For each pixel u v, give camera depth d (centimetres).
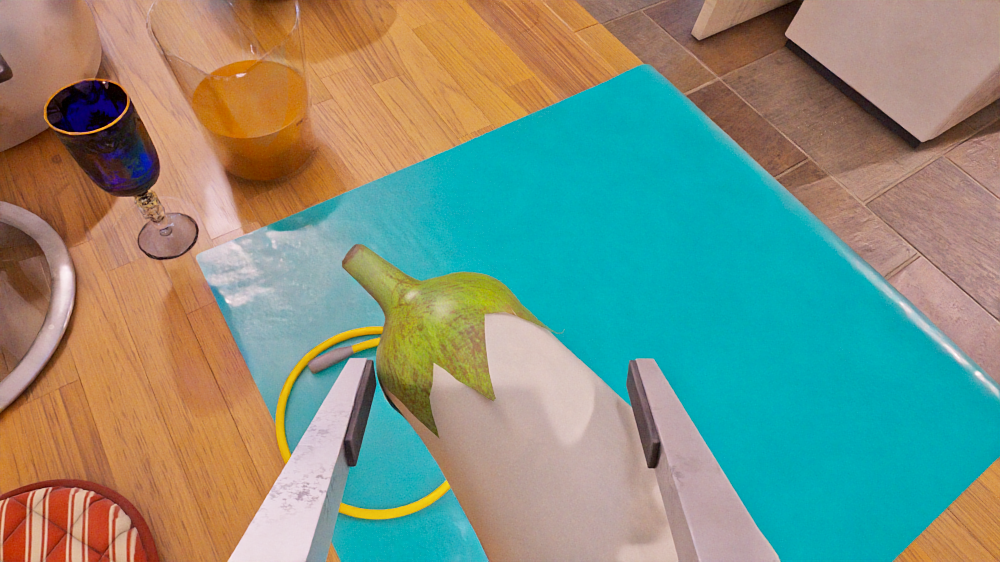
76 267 51.4
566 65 70.1
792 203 61.2
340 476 15.1
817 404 50.2
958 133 205.7
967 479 47.9
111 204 55.0
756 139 196.1
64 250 51.2
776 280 56.5
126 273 51.5
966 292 170.9
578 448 16.2
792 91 210.0
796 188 186.3
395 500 43.6
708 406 49.4
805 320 54.4
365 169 59.6
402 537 42.4
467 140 62.7
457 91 66.4
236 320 50.0
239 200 56.4
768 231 59.4
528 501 16.0
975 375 52.5
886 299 55.9
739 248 58.1
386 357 17.4
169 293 50.8
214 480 43.4
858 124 203.9
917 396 51.4
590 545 15.5
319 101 63.9
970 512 46.6
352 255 17.9
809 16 205.6
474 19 73.1
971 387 51.8
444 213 57.4
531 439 16.2
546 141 63.4
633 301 54.0
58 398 45.6
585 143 63.7
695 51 217.3
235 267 52.5
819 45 207.0
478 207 58.1
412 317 17.3
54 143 58.1
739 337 53.0
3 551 37.9
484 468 16.5
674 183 61.8
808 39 209.4
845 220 181.1
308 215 56.0
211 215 55.3
